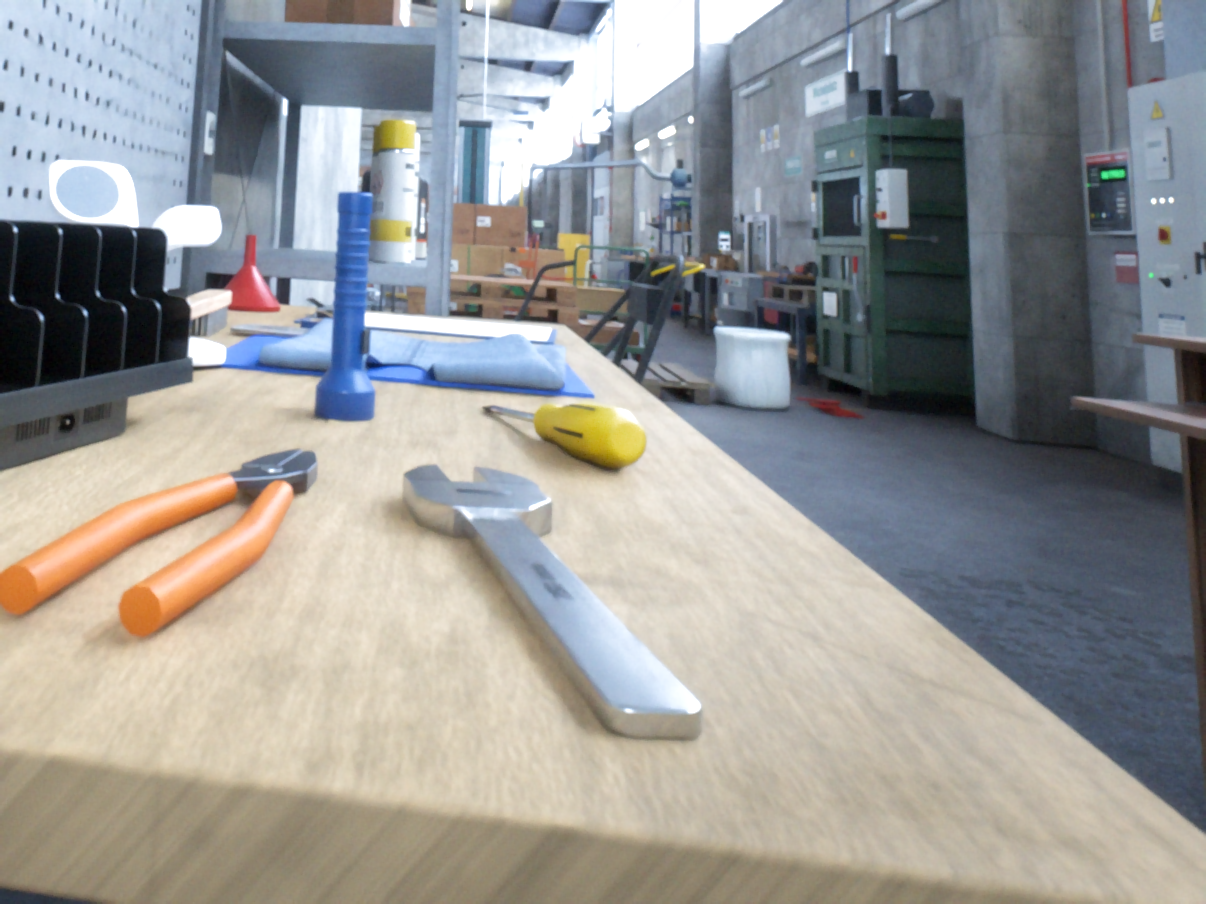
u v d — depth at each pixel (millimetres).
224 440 617
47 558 338
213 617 339
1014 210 6769
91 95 1252
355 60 2061
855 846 229
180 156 1663
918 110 7998
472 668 311
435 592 376
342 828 237
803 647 344
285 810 239
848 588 410
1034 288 6678
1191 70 5555
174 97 1616
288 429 663
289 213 2829
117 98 1347
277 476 485
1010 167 6814
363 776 245
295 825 238
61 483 496
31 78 1075
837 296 8538
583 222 32217
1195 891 220
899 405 7675
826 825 236
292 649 317
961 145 7848
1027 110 6856
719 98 15511
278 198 2899
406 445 635
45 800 247
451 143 1793
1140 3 6214
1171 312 5372
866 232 7858
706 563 431
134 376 601
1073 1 6897
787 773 259
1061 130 6808
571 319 7647
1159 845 237
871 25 10294
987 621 3176
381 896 233
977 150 7146
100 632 321
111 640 315
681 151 18863
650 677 293
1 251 543
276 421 688
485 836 233
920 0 9018
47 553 340
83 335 563
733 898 224
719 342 7615
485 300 7757
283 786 241
